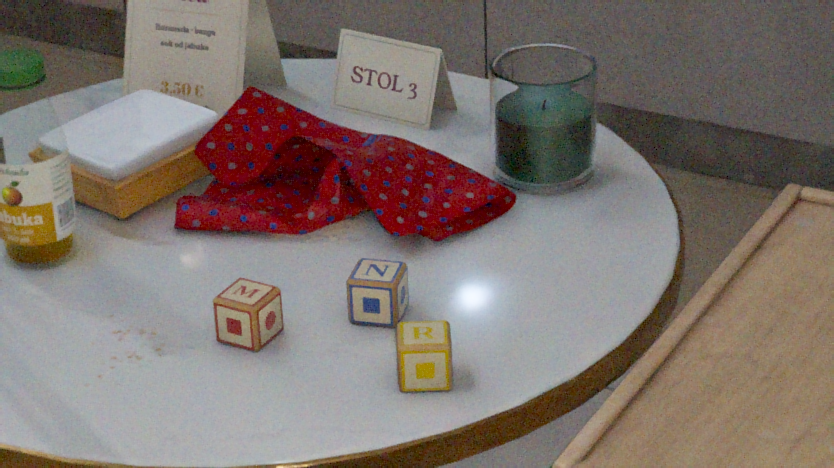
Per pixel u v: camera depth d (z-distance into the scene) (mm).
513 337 1340
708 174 3215
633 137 3248
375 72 1647
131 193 1493
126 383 1305
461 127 1630
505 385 1289
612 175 1546
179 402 1283
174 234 1484
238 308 1323
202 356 1332
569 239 1458
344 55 1661
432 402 1274
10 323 1378
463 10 3293
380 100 1647
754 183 3175
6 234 1434
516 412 1268
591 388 1313
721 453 1189
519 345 1331
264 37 1680
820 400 1235
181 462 1225
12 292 1416
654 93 3184
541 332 1345
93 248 1469
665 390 1251
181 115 1568
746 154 3160
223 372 1314
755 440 1200
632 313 1363
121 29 3683
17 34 3817
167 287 1415
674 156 3225
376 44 1644
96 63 3692
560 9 3203
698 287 2899
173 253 1459
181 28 1636
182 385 1301
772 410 1228
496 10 3262
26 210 1418
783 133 3103
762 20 3038
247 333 1328
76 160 1501
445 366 1274
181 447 1239
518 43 3268
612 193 1519
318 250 1455
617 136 1607
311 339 1346
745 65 3085
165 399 1287
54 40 3777
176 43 1639
